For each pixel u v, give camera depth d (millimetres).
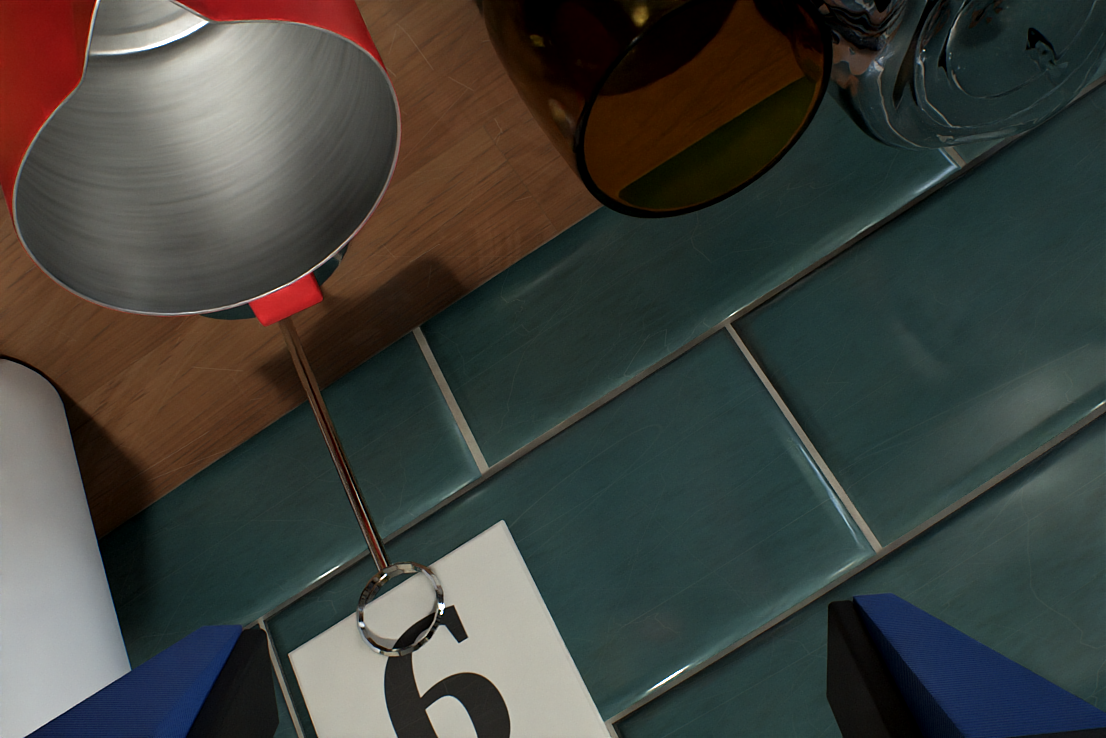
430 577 331
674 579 410
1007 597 369
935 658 82
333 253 284
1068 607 361
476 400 470
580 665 409
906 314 422
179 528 494
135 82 335
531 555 433
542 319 475
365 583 452
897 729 78
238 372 460
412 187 428
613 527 426
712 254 460
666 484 426
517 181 448
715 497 418
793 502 407
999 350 404
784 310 439
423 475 463
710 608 402
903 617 91
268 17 231
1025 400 394
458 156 427
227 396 467
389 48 381
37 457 382
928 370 410
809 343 430
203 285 286
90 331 413
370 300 462
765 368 434
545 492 442
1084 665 352
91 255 275
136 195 302
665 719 391
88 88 327
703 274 458
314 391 373
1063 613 361
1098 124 426
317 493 477
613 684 402
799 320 435
